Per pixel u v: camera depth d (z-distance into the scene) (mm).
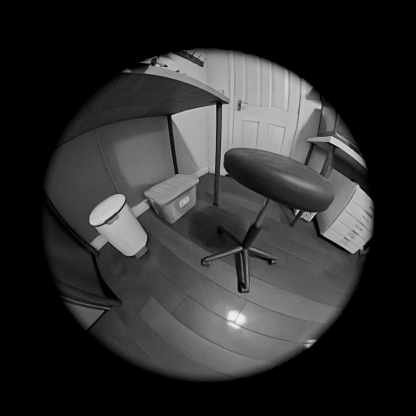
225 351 201
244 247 492
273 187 134
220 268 537
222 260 573
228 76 468
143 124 519
